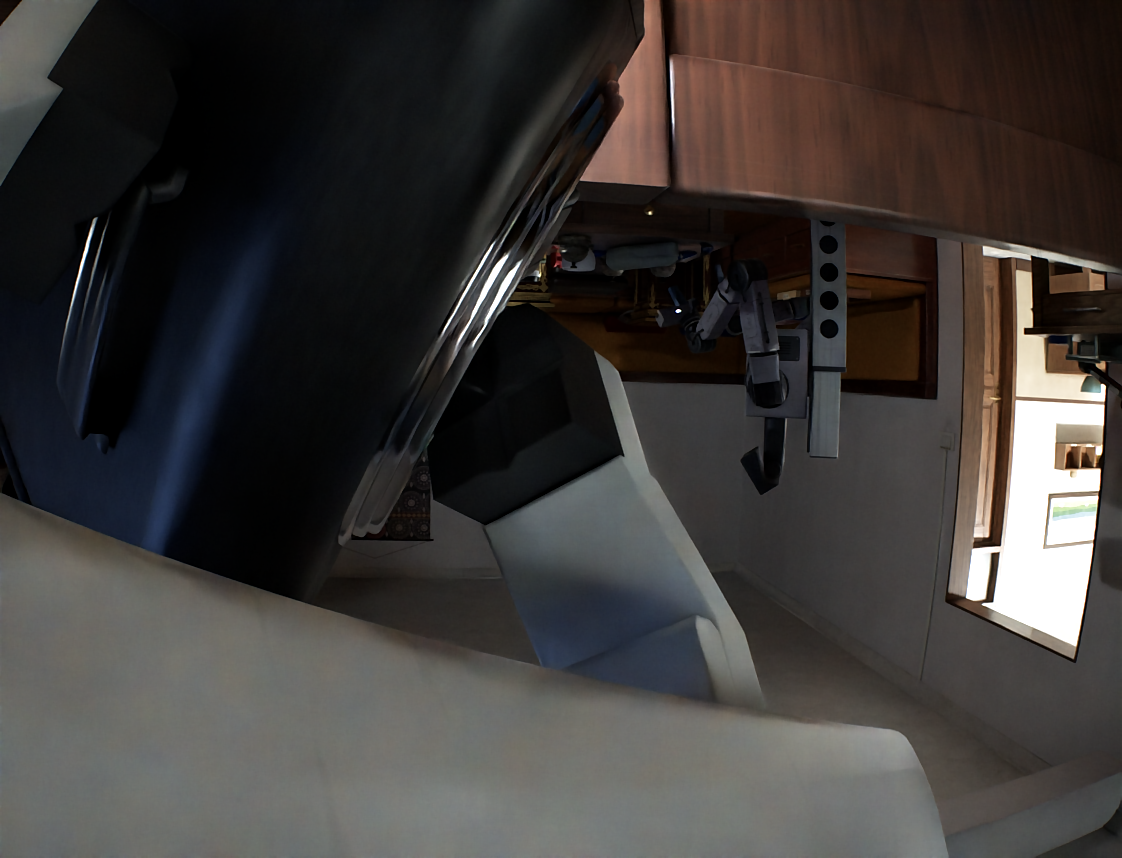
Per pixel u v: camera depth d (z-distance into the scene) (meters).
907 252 4.037
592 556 0.082
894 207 0.398
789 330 2.347
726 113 0.381
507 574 0.087
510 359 0.083
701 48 0.395
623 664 0.075
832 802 0.059
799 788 0.054
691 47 0.394
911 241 4.035
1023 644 3.257
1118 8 0.452
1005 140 0.406
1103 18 0.447
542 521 0.084
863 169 0.393
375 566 6.845
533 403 0.078
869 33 0.410
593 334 6.822
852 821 0.061
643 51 0.366
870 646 4.790
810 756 0.060
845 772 0.066
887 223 0.408
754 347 2.220
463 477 0.080
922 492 4.288
